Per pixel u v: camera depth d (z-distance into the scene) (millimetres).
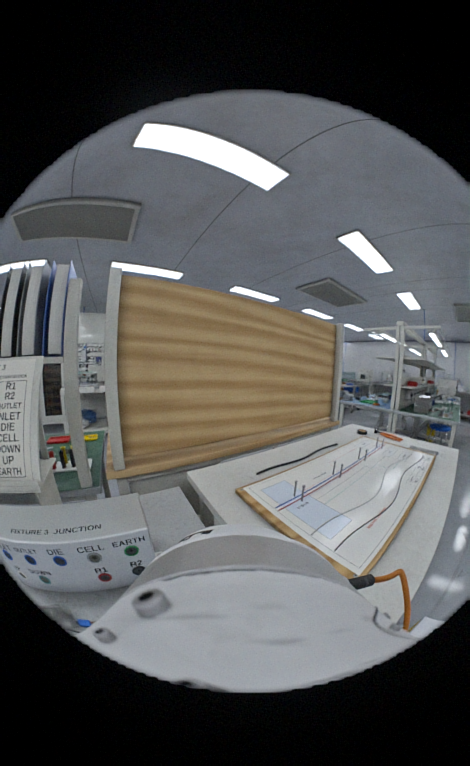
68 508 286
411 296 2481
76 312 499
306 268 2229
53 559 187
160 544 404
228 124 490
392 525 384
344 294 2872
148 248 1761
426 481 569
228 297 845
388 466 686
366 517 428
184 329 755
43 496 314
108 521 286
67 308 480
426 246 1268
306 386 1221
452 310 2567
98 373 3435
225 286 2954
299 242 1692
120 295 602
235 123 484
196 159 738
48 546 187
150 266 2165
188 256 2010
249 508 504
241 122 477
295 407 1185
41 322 480
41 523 220
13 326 386
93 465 717
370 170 691
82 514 284
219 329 841
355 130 399
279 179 923
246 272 2447
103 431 1122
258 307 943
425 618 132
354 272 2160
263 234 1606
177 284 711
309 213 1257
